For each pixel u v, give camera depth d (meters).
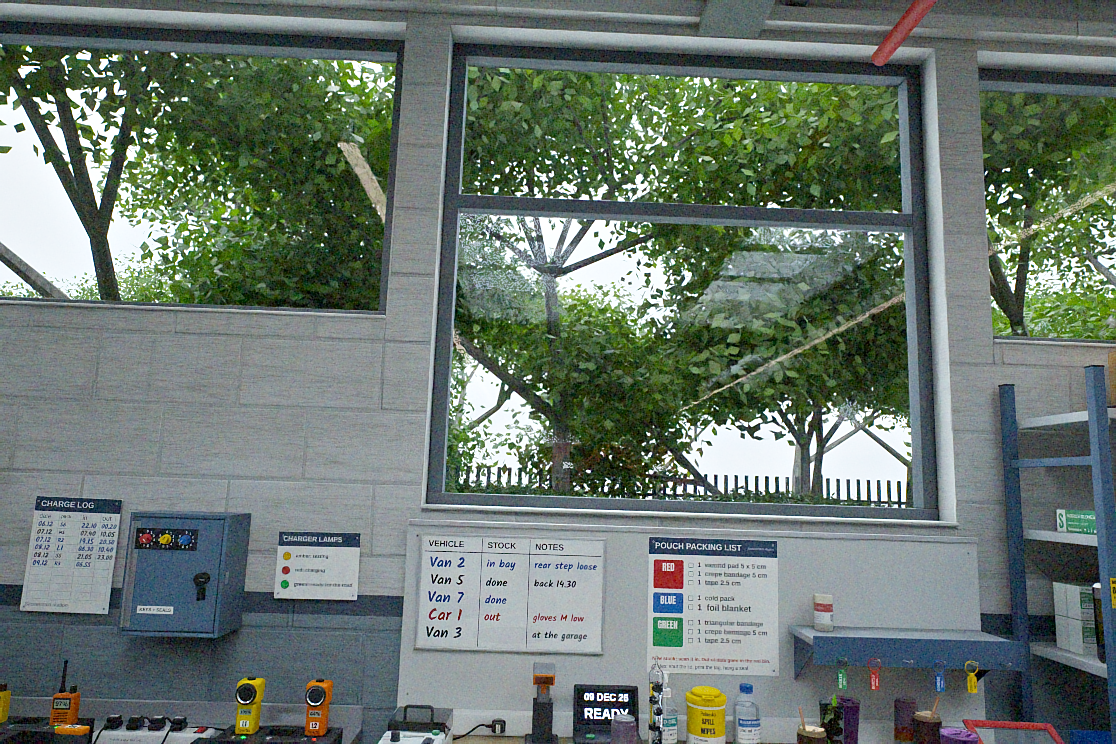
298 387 2.290
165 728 1.954
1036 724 1.898
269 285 7.779
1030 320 11.207
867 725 2.119
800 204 6.930
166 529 2.054
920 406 2.443
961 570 2.232
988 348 2.376
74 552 2.182
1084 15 2.564
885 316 7.565
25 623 2.166
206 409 2.273
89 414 2.259
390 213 2.486
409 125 2.429
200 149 6.615
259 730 1.940
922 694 2.175
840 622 2.198
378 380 2.302
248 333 2.311
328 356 2.308
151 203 11.414
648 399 8.063
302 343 2.312
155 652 2.163
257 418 2.273
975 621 2.211
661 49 2.586
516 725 2.090
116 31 2.553
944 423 2.380
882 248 7.541
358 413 2.285
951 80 2.512
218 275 7.494
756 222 2.544
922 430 2.431
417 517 2.242
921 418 2.437
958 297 2.401
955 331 2.381
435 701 2.131
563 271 8.152
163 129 6.302
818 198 7.305
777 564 2.214
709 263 8.275
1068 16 2.561
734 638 2.178
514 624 2.161
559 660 2.158
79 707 2.103
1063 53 2.541
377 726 2.151
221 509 2.229
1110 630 1.839
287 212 6.986
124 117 6.100
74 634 2.163
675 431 9.181
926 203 2.545
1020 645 2.003
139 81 5.806
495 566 2.184
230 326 2.312
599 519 2.259
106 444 2.247
